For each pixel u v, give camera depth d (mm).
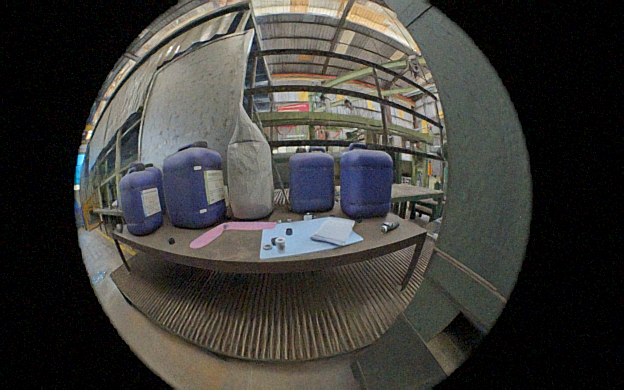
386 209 506
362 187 483
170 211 404
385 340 154
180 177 377
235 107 628
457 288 59
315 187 601
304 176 586
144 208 299
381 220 490
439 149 1302
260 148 517
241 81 591
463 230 75
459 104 54
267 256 301
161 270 442
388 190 490
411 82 710
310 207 616
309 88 688
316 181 596
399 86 7311
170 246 284
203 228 455
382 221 478
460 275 62
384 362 112
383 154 469
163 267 470
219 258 280
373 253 317
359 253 310
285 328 320
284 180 1829
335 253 312
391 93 3803
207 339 201
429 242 692
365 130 1543
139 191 273
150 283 304
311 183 595
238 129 453
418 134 1606
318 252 322
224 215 580
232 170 497
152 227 338
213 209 486
